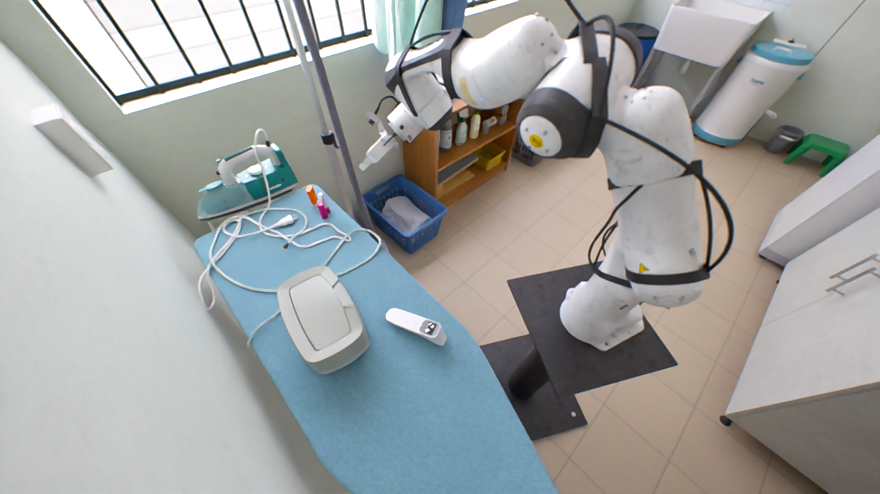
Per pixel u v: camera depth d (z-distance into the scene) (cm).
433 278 178.3
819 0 217.4
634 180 43.4
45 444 20.6
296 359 64.3
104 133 94.0
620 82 41.2
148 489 25.5
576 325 78.6
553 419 133.9
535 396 139.5
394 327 69.2
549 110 39.3
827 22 219.9
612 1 258.8
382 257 81.0
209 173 121.2
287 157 139.9
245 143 123.9
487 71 47.2
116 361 32.6
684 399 141.5
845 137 242.1
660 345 79.6
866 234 135.6
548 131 40.6
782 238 179.1
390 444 55.5
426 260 186.1
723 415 137.2
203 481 32.2
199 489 30.9
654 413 137.6
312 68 124.7
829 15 217.7
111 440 25.4
